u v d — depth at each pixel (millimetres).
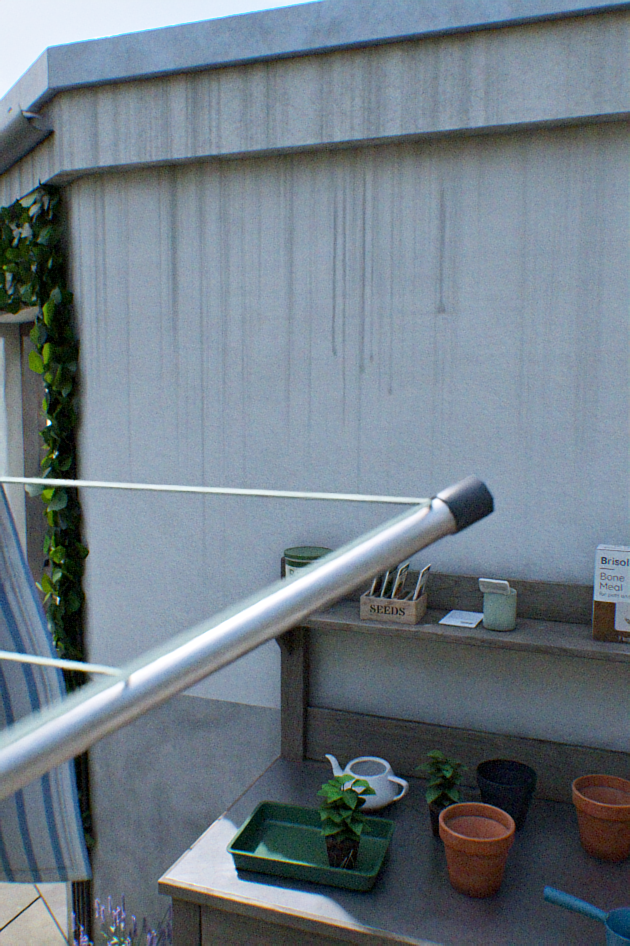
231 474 2079
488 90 1715
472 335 1835
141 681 388
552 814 1774
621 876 1549
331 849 1550
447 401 1869
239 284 2021
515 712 1884
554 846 1650
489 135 1780
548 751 1824
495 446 1841
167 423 2130
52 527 2345
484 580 1708
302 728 2011
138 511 2187
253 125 1904
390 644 1974
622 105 1629
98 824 2336
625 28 1613
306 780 1923
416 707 1967
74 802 606
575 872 1561
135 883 2311
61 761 375
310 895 1487
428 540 443
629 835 1592
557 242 1753
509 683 1882
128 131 2019
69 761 601
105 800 2319
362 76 1804
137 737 2260
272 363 2011
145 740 2251
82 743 377
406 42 1764
